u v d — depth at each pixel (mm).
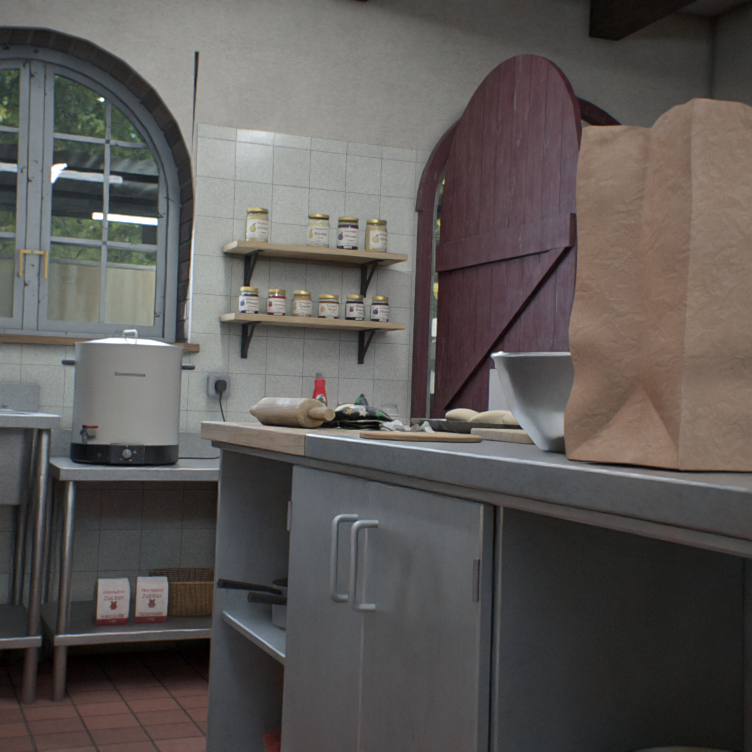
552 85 4153
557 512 1261
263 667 2734
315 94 4795
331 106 4818
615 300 1243
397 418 4432
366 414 2438
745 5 5274
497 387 4403
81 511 4453
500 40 5088
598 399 1257
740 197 1190
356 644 1796
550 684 1444
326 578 1935
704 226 1163
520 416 1558
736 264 1188
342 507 1880
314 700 1962
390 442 1704
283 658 2250
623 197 1247
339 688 1855
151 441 3977
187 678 4119
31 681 3761
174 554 4572
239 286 4673
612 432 1245
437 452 1503
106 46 4510
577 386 1275
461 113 5021
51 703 3766
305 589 2033
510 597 1427
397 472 1623
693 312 1162
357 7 4863
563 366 1479
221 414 4641
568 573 1455
